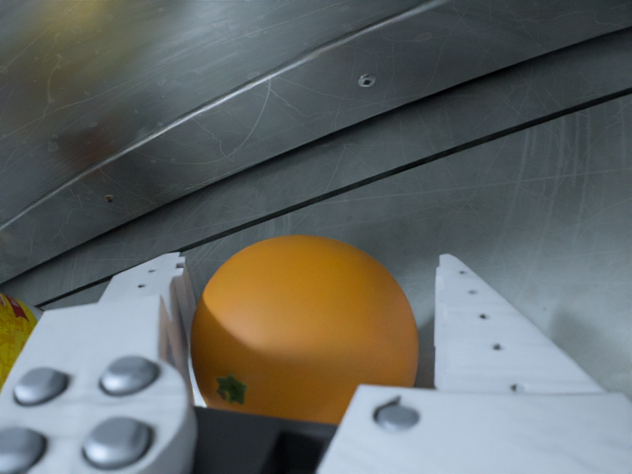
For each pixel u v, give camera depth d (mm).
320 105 184
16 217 226
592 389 50
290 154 214
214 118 184
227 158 207
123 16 139
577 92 161
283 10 147
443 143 180
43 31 137
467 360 60
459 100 184
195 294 207
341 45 159
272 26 152
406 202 177
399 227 174
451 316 73
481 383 55
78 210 227
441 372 68
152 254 231
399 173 184
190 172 212
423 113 190
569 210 147
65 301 253
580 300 134
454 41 161
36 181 207
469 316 73
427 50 164
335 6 148
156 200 228
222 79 171
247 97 176
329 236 187
